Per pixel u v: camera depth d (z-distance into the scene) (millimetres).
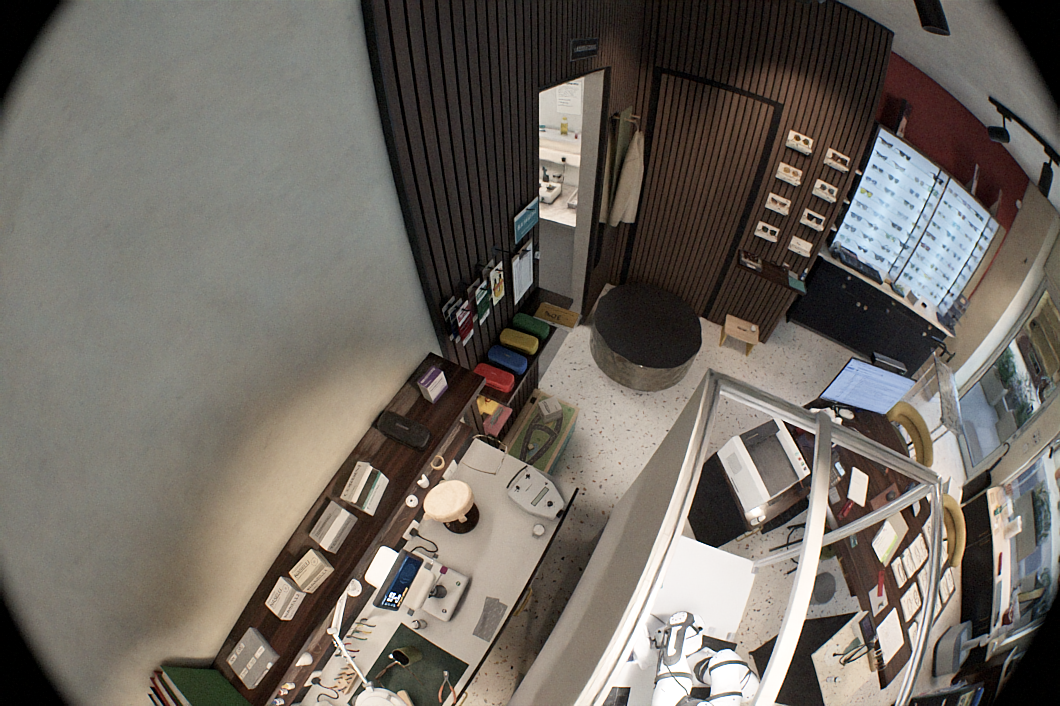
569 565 2010
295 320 658
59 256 164
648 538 550
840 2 840
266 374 625
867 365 1396
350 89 537
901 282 2357
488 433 1942
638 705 952
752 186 2183
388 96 599
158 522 397
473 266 1192
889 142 1676
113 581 254
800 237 2213
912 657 223
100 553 241
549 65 1072
